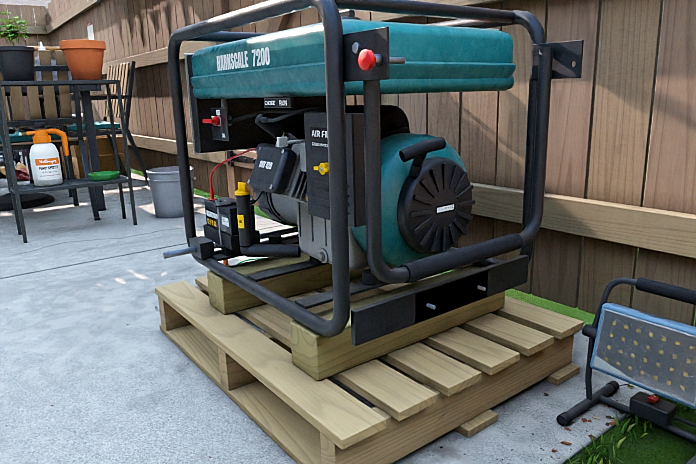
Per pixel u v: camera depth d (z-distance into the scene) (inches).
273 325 47.37
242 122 54.43
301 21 88.92
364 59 27.90
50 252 90.59
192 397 45.44
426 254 42.02
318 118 36.23
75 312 64.46
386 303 36.20
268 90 39.67
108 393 46.38
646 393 40.43
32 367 51.27
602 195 52.87
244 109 54.31
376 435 34.25
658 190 48.49
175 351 53.82
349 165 34.34
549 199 55.88
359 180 34.59
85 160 113.77
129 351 54.07
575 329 45.62
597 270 54.61
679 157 46.62
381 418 33.37
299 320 38.54
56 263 84.30
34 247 94.03
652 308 50.69
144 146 164.02
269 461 37.19
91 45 98.27
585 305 56.34
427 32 36.36
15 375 49.83
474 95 63.35
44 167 98.93
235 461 37.28
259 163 43.30
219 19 40.74
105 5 178.35
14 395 46.40
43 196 135.35
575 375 47.08
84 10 197.61
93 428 41.44
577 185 54.78
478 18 40.45
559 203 55.03
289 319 48.54
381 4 34.67
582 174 54.14
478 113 63.33
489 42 40.05
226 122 48.13
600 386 45.21
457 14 38.95
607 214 51.14
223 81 45.00
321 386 37.25
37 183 99.67
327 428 32.57
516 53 57.82
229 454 38.03
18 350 54.89
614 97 50.31
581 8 51.32
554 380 45.67
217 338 45.16
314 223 45.32
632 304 52.25
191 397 45.44
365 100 30.82
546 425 40.21
